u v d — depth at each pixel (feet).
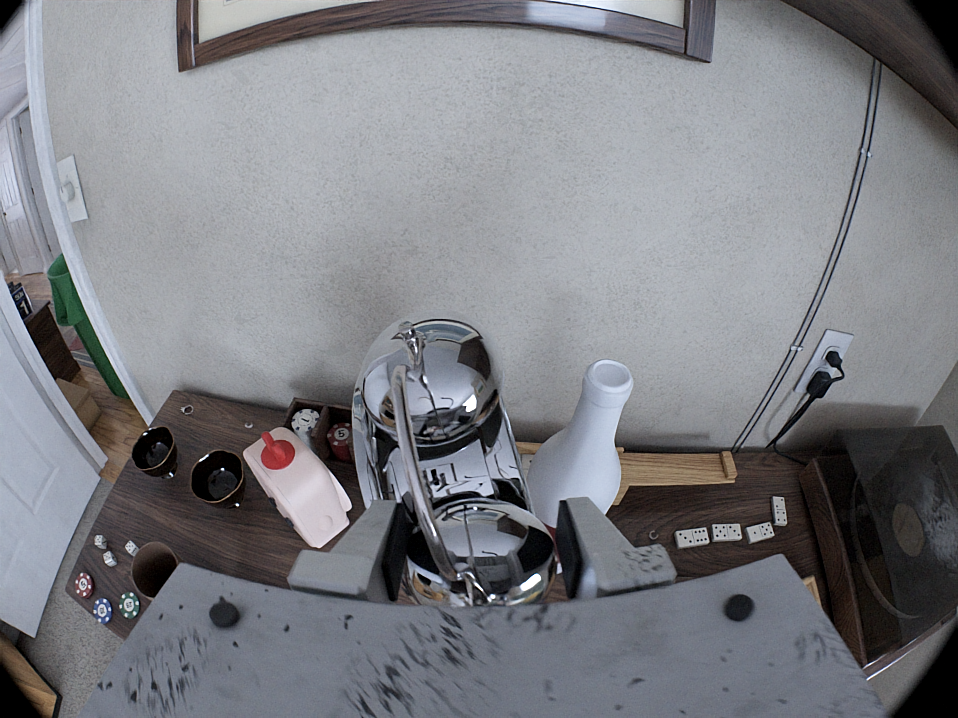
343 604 0.205
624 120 1.035
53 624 2.112
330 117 1.128
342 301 1.580
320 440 1.633
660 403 1.713
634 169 1.127
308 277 1.526
